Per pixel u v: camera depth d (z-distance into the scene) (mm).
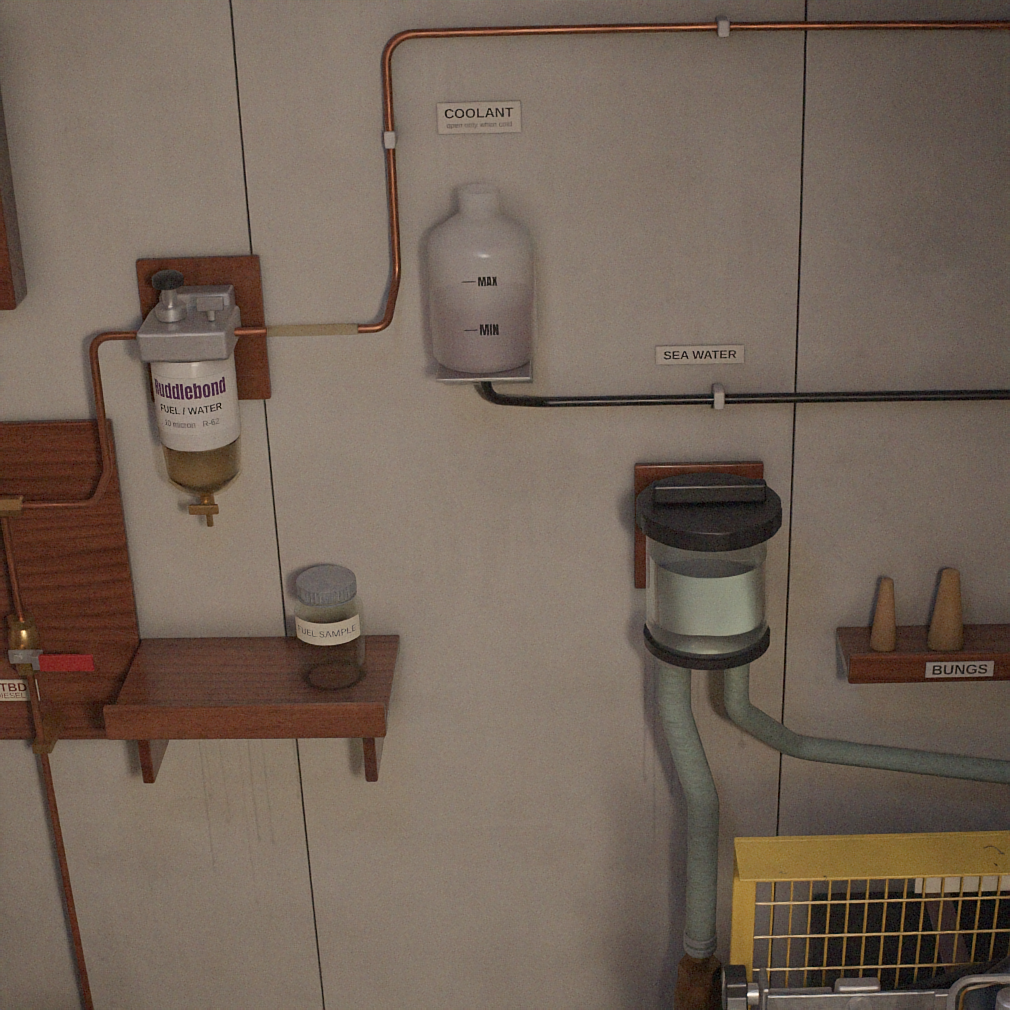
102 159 2027
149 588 2259
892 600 2178
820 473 2173
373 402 2147
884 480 2175
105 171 2033
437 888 2445
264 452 2177
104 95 1996
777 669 2290
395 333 2110
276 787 2381
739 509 1997
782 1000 1467
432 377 2132
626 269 2071
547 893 2445
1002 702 2304
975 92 1973
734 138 2003
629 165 2019
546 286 2082
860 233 2046
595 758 2351
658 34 1956
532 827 2399
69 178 2037
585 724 2330
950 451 2157
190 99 1996
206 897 2461
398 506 2204
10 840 2429
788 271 2067
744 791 2369
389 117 1974
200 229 2061
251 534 2224
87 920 2484
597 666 2293
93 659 2148
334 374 2133
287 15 1955
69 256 2077
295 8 1951
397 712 2328
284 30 1962
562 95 1987
